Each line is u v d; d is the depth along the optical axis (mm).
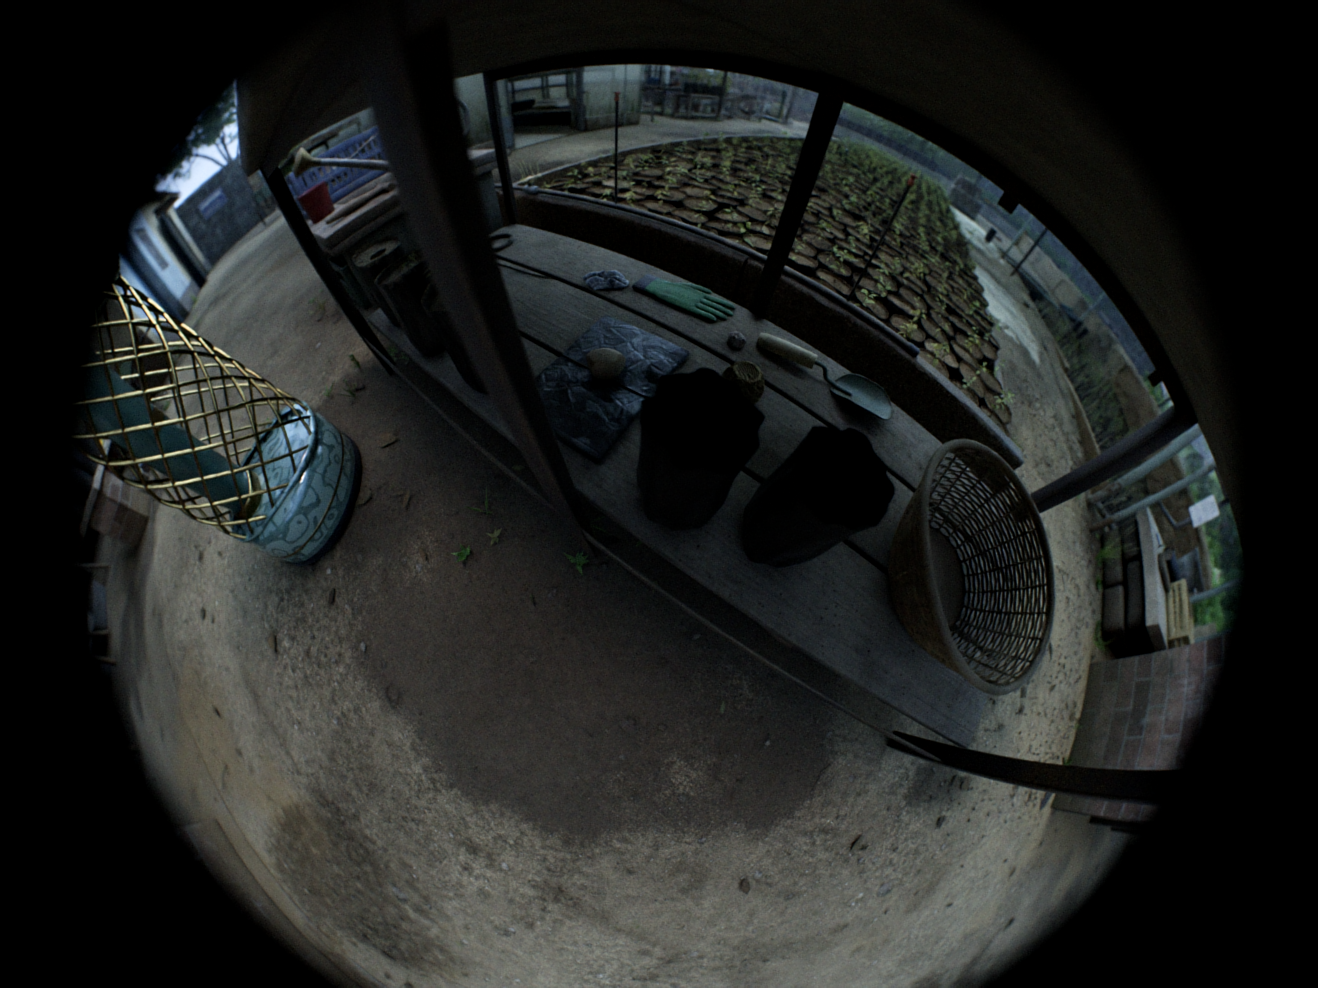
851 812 457
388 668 515
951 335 830
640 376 564
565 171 1072
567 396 535
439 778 439
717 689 572
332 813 323
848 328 708
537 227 1001
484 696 527
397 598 578
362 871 265
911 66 61
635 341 595
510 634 583
